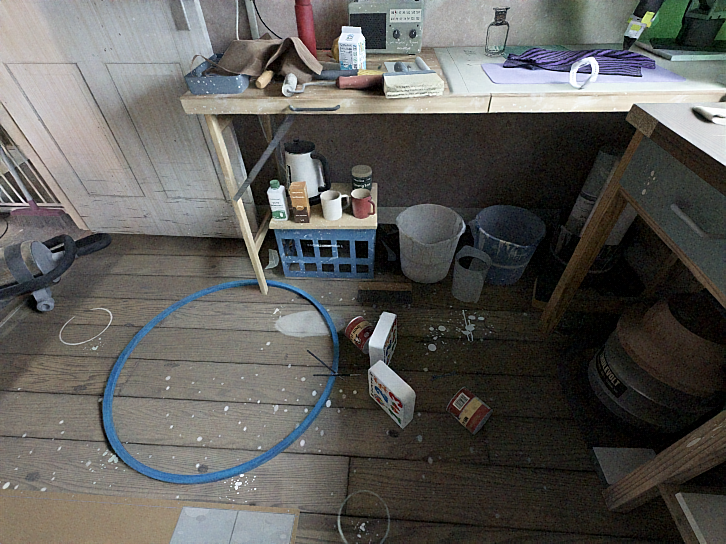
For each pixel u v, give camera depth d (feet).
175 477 3.207
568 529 2.898
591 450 3.262
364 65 3.513
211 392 3.873
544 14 4.022
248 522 2.978
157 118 4.577
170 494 3.162
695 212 2.207
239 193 3.796
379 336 3.648
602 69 3.227
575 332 4.321
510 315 4.543
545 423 3.527
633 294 4.749
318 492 3.139
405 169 5.434
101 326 4.603
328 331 4.436
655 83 2.987
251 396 3.825
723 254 2.019
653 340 2.967
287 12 4.168
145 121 4.622
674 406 2.978
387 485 3.164
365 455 3.354
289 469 3.283
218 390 3.888
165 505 3.093
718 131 2.250
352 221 4.475
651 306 3.263
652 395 3.030
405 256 4.848
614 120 4.750
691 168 2.140
